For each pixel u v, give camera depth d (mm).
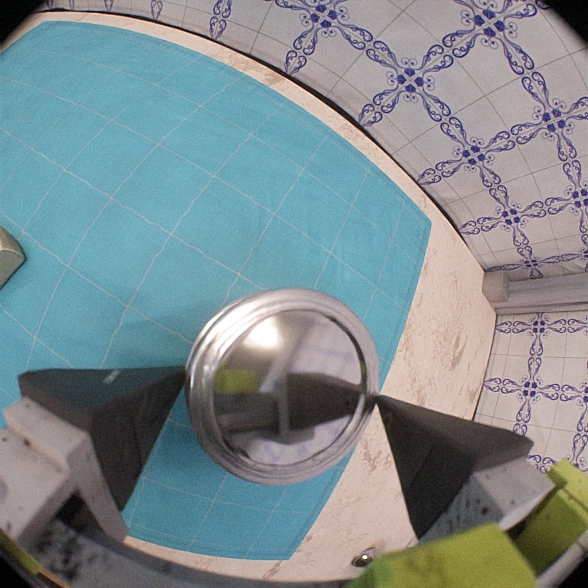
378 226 217
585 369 156
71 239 113
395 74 151
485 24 59
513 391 252
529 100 91
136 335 130
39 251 101
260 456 72
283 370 78
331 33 132
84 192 116
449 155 198
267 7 115
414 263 235
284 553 152
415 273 235
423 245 245
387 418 78
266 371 76
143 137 134
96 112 115
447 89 136
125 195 130
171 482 127
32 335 97
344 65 164
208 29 145
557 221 165
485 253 285
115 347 123
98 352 118
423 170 236
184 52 145
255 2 109
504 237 242
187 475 132
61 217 109
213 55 158
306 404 80
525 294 264
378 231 216
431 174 235
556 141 102
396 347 215
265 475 69
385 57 139
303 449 79
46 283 104
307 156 190
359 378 90
